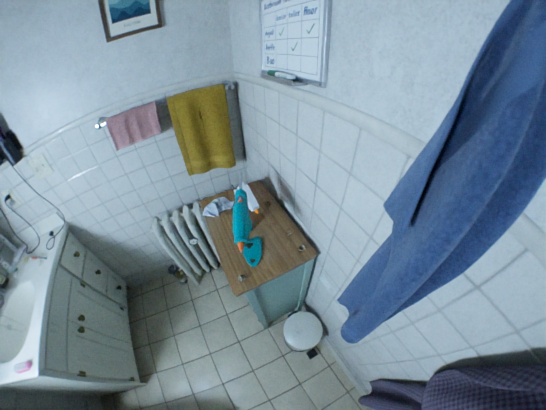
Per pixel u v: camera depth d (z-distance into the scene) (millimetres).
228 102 875
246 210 563
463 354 226
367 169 354
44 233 622
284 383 869
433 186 202
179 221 947
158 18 467
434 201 193
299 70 395
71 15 272
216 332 1086
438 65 165
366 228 415
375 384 557
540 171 91
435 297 282
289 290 818
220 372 899
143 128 669
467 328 220
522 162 106
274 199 844
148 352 919
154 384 772
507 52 75
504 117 90
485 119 114
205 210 755
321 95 383
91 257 857
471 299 212
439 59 160
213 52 683
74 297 582
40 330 305
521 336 126
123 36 440
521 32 54
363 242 440
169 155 882
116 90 564
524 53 57
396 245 278
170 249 989
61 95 423
